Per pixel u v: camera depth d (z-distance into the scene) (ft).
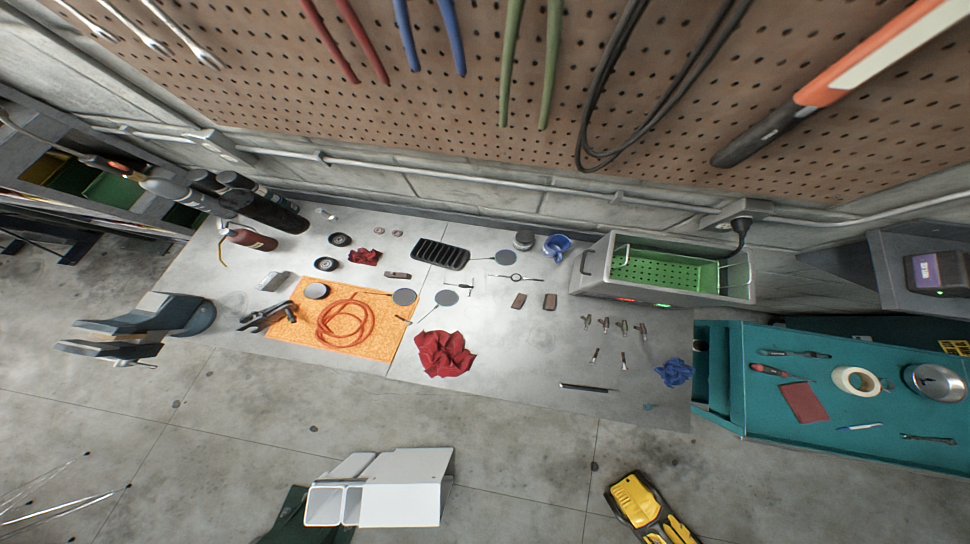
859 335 3.677
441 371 2.086
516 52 0.915
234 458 4.419
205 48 1.114
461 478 4.301
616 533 4.045
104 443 4.507
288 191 2.634
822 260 2.088
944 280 1.408
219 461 4.405
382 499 3.428
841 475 4.280
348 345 2.244
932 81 0.795
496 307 2.422
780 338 2.495
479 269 2.553
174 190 2.232
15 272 5.612
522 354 2.278
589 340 2.315
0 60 1.485
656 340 2.311
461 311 2.412
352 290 2.475
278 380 4.835
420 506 3.392
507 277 2.496
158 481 4.315
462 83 1.075
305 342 2.311
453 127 1.343
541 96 1.075
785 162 1.208
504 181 1.824
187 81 1.332
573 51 0.880
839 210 1.572
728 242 2.284
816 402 2.281
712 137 1.137
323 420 4.605
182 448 4.474
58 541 4.058
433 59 0.992
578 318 2.382
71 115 1.977
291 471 4.350
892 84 0.821
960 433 2.217
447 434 4.518
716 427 4.527
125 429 4.578
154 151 2.379
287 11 0.906
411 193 2.358
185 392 4.776
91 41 1.239
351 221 2.748
